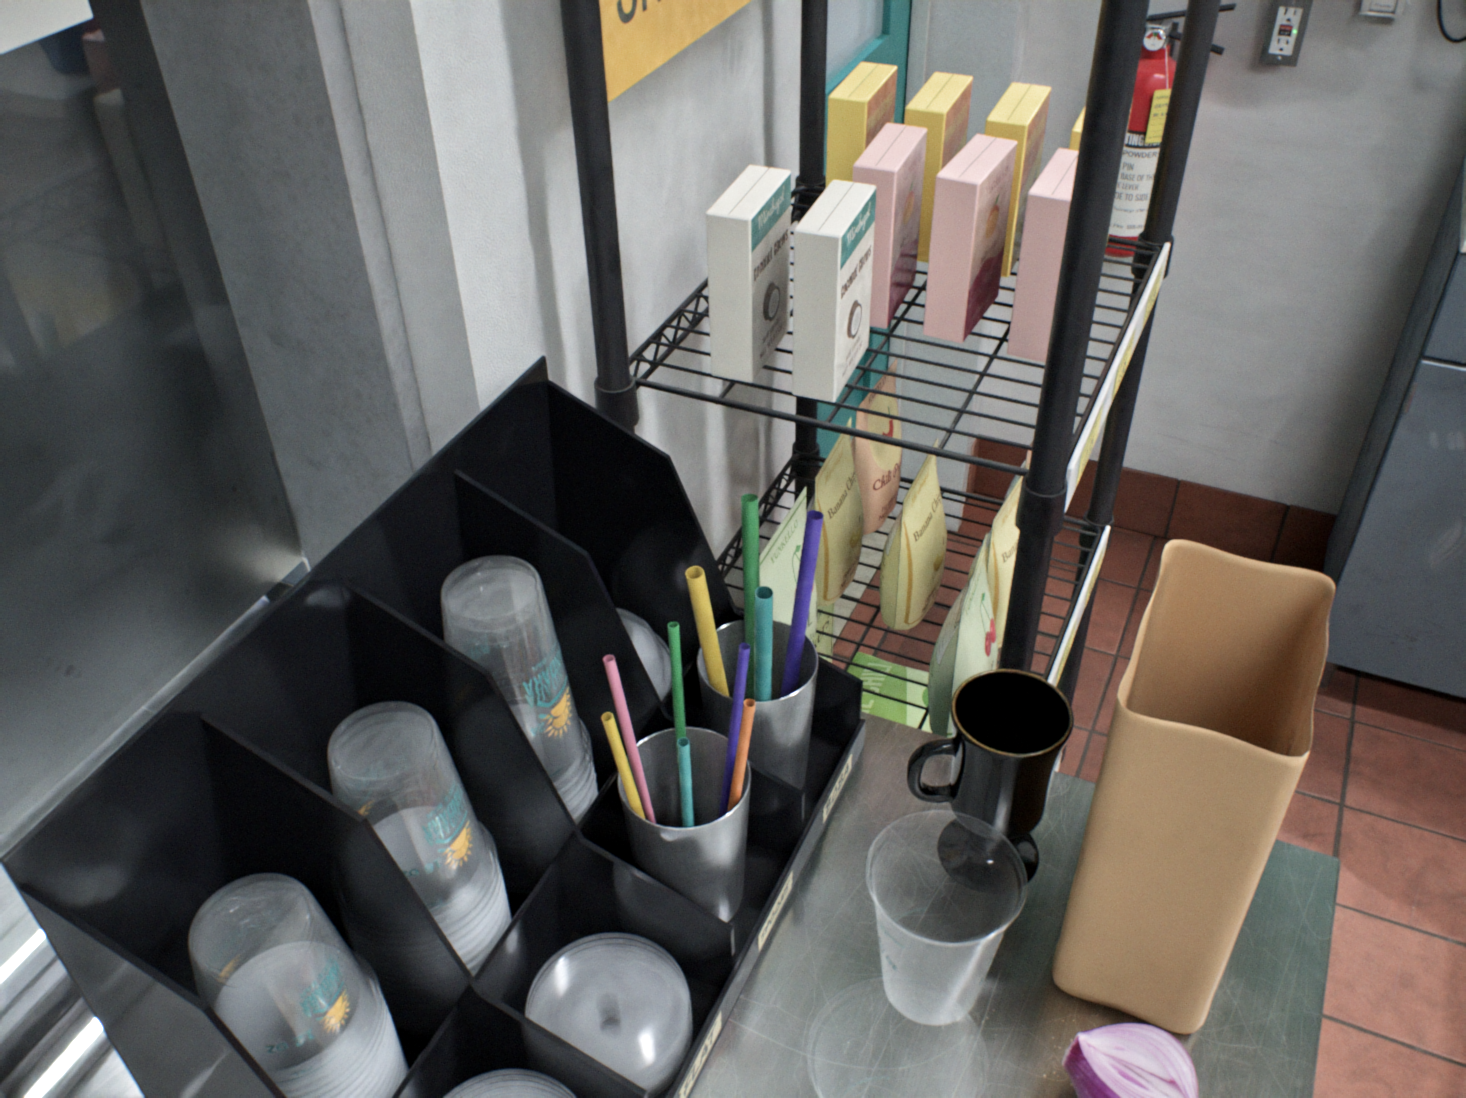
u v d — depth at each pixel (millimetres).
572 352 1025
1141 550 2648
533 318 958
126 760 641
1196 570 804
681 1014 848
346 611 776
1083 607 1304
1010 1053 828
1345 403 2347
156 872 681
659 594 1013
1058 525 898
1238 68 2090
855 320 978
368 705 823
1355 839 2083
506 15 833
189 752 681
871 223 959
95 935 598
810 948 889
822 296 921
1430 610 2101
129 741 641
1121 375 1039
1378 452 2056
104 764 630
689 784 775
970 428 2545
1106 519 1365
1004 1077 815
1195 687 856
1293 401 2386
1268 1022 841
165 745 663
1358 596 2141
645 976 870
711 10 983
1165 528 2658
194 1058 641
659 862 838
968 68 2118
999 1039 835
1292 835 2092
